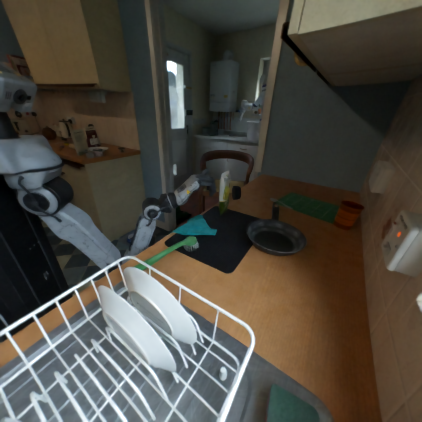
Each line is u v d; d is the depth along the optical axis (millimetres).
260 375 351
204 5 2451
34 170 583
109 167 1915
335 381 354
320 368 369
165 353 258
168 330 325
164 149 1954
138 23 1594
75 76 1792
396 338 333
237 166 3363
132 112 1986
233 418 312
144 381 346
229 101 3349
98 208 1939
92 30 1533
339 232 782
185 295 497
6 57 2601
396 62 591
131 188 2197
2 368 361
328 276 570
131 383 271
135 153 2102
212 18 2762
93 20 1525
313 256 647
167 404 322
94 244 760
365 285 542
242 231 763
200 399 310
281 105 1243
